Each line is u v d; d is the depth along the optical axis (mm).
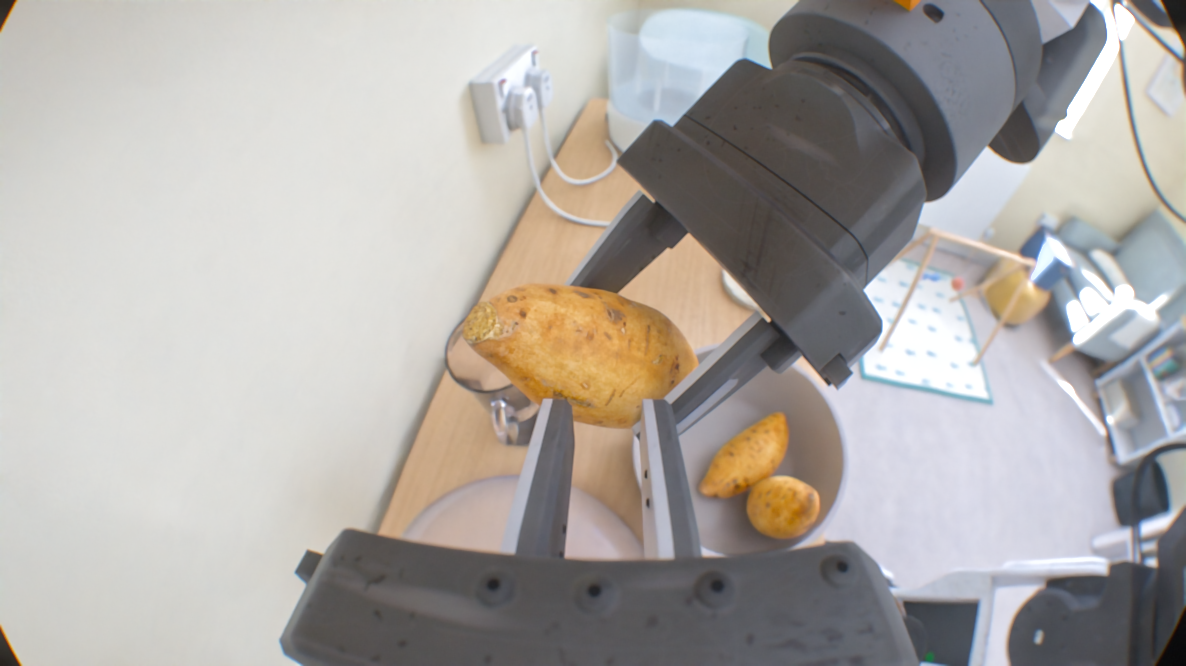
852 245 88
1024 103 76
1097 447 963
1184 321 526
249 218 188
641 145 133
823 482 306
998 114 72
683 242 552
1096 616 110
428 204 385
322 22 189
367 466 352
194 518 160
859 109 85
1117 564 113
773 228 99
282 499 240
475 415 417
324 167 239
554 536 78
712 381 116
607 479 375
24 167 50
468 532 347
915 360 1345
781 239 97
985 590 246
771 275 97
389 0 238
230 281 183
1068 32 60
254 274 200
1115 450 921
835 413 311
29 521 55
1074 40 59
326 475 292
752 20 1219
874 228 86
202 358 169
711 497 354
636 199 144
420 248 389
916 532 982
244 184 177
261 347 215
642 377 129
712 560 52
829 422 317
